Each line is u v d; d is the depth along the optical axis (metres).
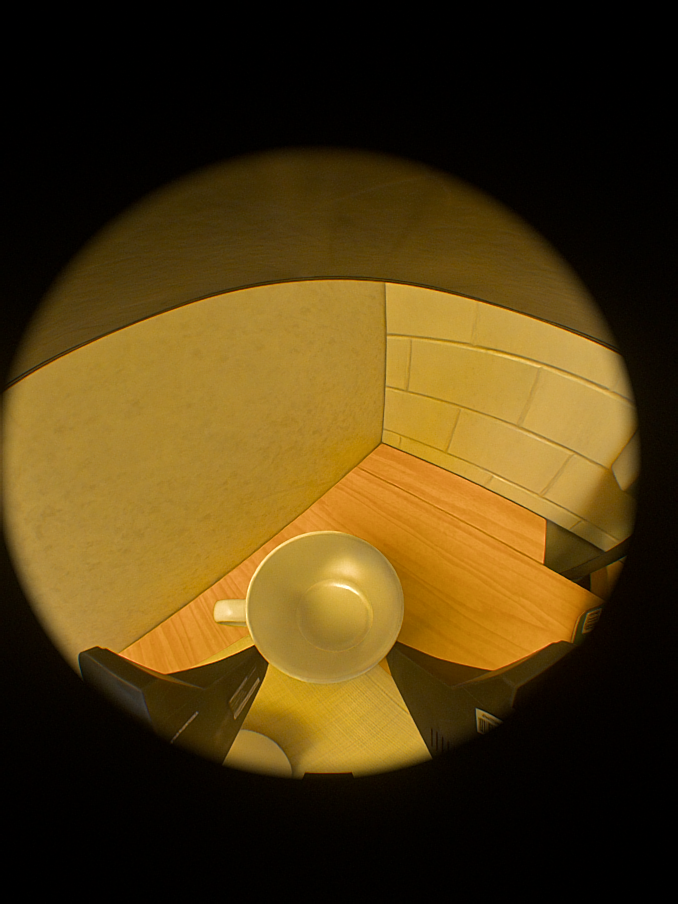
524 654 0.069
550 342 0.087
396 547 0.188
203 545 0.152
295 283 0.111
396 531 0.202
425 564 0.166
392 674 0.056
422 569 0.163
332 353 0.169
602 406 0.069
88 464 0.068
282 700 0.088
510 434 0.163
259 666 0.058
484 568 0.145
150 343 0.072
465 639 0.102
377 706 0.078
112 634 0.093
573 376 0.083
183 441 0.110
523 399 0.135
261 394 0.138
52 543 0.054
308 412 0.181
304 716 0.077
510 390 0.142
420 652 0.053
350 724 0.069
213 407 0.116
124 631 0.103
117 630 0.097
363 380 0.222
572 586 0.087
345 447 0.255
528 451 0.153
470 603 0.125
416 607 0.137
